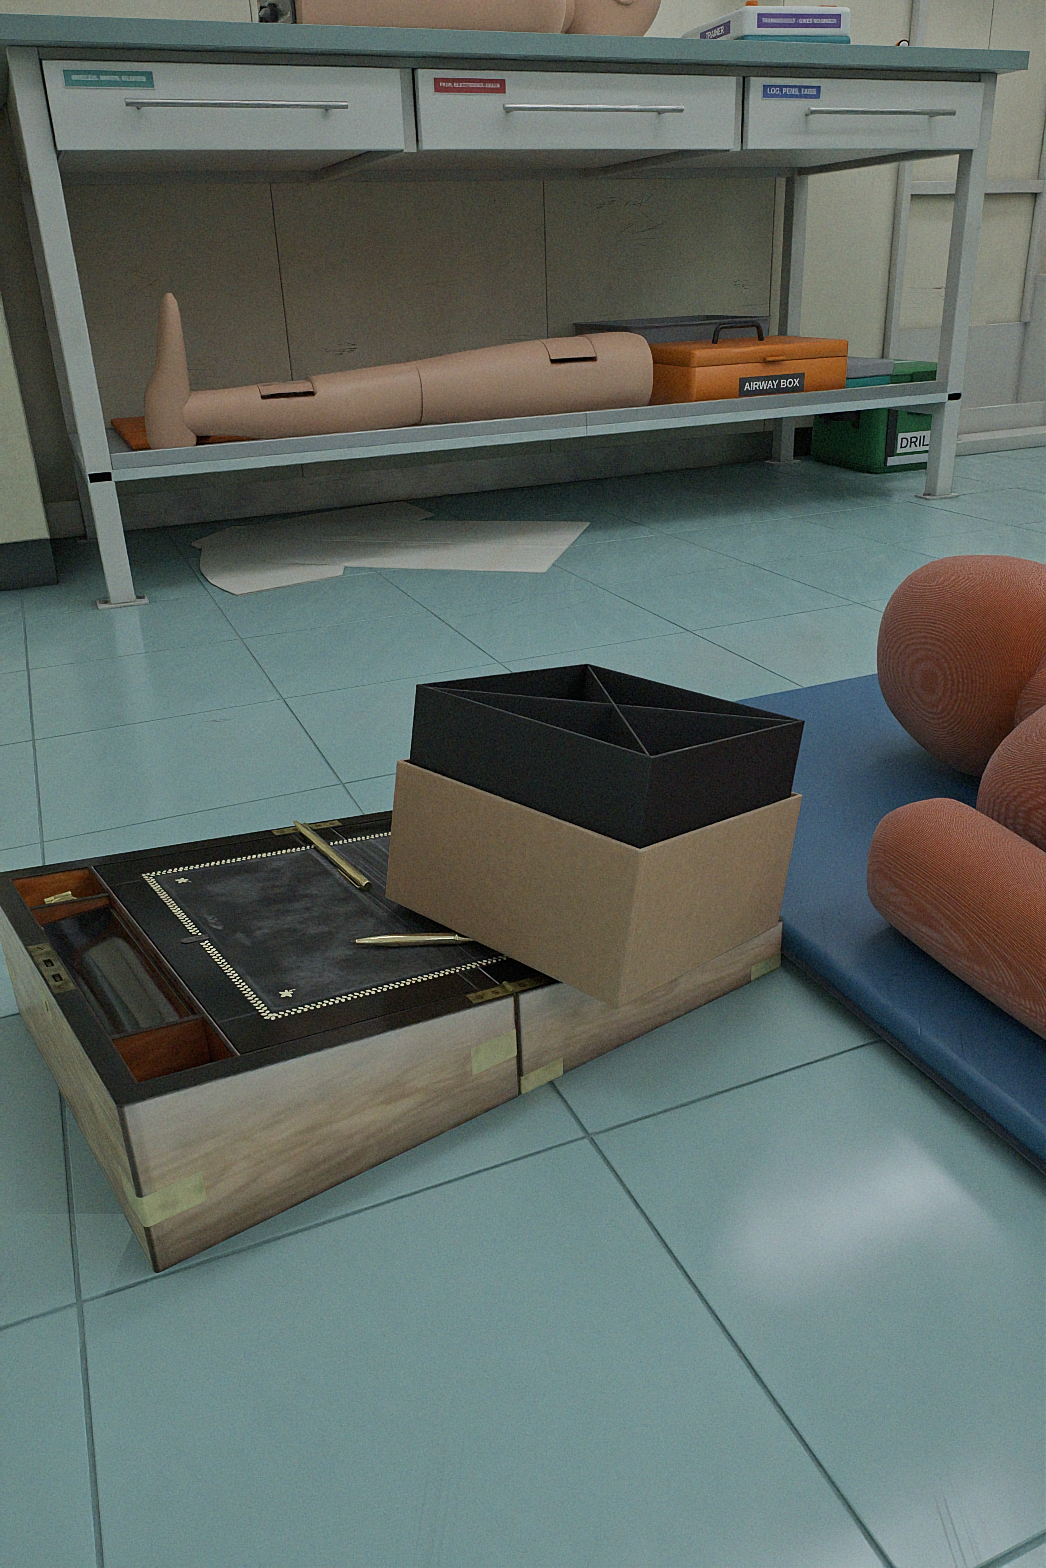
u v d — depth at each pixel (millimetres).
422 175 2383
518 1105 728
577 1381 546
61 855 1071
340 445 1937
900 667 1058
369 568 2077
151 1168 591
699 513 2423
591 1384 544
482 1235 630
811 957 828
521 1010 712
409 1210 649
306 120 1730
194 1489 504
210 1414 537
